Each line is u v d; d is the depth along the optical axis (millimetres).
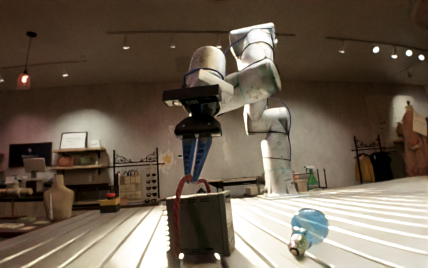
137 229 565
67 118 4672
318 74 5284
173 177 4771
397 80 5846
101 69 4266
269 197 996
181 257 375
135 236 492
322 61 4625
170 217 369
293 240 306
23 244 419
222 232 340
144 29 3230
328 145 5401
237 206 855
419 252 246
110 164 4640
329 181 5244
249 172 5016
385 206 558
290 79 5493
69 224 662
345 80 5737
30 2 2350
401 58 4527
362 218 470
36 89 4675
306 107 5495
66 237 493
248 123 1078
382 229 374
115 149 4706
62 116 4663
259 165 5076
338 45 4002
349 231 390
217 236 343
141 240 456
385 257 254
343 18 3216
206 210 353
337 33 3616
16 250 373
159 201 2834
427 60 4581
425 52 4208
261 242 388
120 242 449
